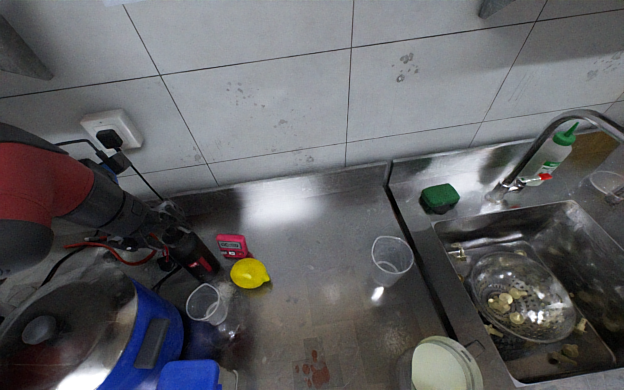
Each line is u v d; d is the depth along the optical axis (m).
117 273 0.499
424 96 0.652
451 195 0.774
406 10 0.498
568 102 0.731
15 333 0.430
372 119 0.684
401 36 0.534
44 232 0.267
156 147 0.660
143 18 0.453
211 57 0.516
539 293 0.800
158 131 0.627
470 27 0.539
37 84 0.511
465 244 0.917
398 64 0.579
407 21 0.514
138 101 0.564
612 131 0.466
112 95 0.547
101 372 0.397
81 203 0.364
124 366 0.428
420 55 0.570
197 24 0.470
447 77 0.620
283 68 0.551
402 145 0.772
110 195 0.398
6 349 0.415
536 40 0.579
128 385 0.450
